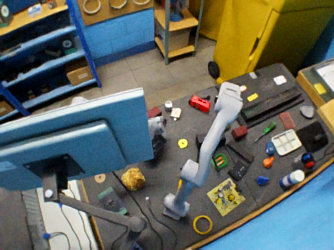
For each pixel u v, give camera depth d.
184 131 1.195
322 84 1.281
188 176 0.608
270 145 1.118
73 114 0.393
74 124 0.418
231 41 1.818
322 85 1.284
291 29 1.364
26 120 0.382
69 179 0.555
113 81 2.365
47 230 0.915
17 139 0.400
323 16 1.369
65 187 0.473
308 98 1.311
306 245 0.325
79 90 2.311
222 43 1.967
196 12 2.467
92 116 0.414
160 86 2.329
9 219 0.774
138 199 1.022
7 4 1.374
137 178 1.035
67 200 0.422
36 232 0.822
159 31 2.389
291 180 0.928
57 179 0.440
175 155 1.130
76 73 2.034
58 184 0.438
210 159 0.580
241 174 1.051
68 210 0.967
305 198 0.708
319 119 1.234
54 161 0.449
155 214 0.988
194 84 2.344
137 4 1.954
